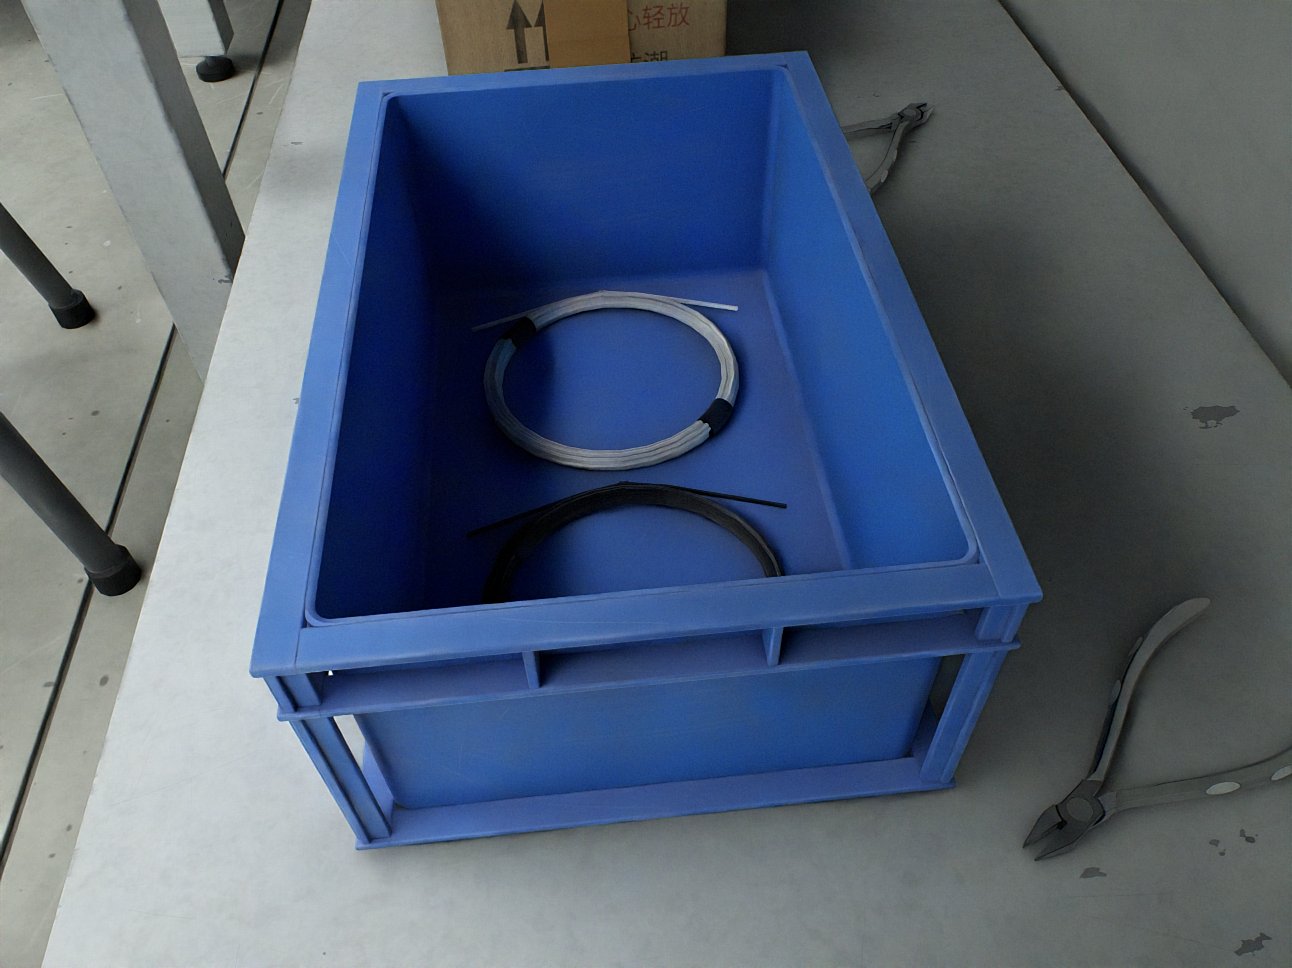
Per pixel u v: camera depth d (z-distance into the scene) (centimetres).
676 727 31.4
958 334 50.8
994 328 51.1
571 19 59.1
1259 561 41.2
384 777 32.5
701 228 50.5
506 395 47.1
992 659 28.4
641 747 32.2
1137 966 31.2
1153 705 37.0
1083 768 35.5
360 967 31.7
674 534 41.4
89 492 70.8
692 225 50.4
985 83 67.5
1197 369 48.7
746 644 27.8
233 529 43.5
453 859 33.9
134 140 58.1
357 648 25.3
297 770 36.1
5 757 57.6
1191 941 31.6
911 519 31.9
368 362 35.3
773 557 39.3
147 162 59.1
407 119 44.8
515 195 48.2
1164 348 49.8
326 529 28.0
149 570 66.2
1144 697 37.2
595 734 31.3
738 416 45.8
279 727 37.2
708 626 25.5
